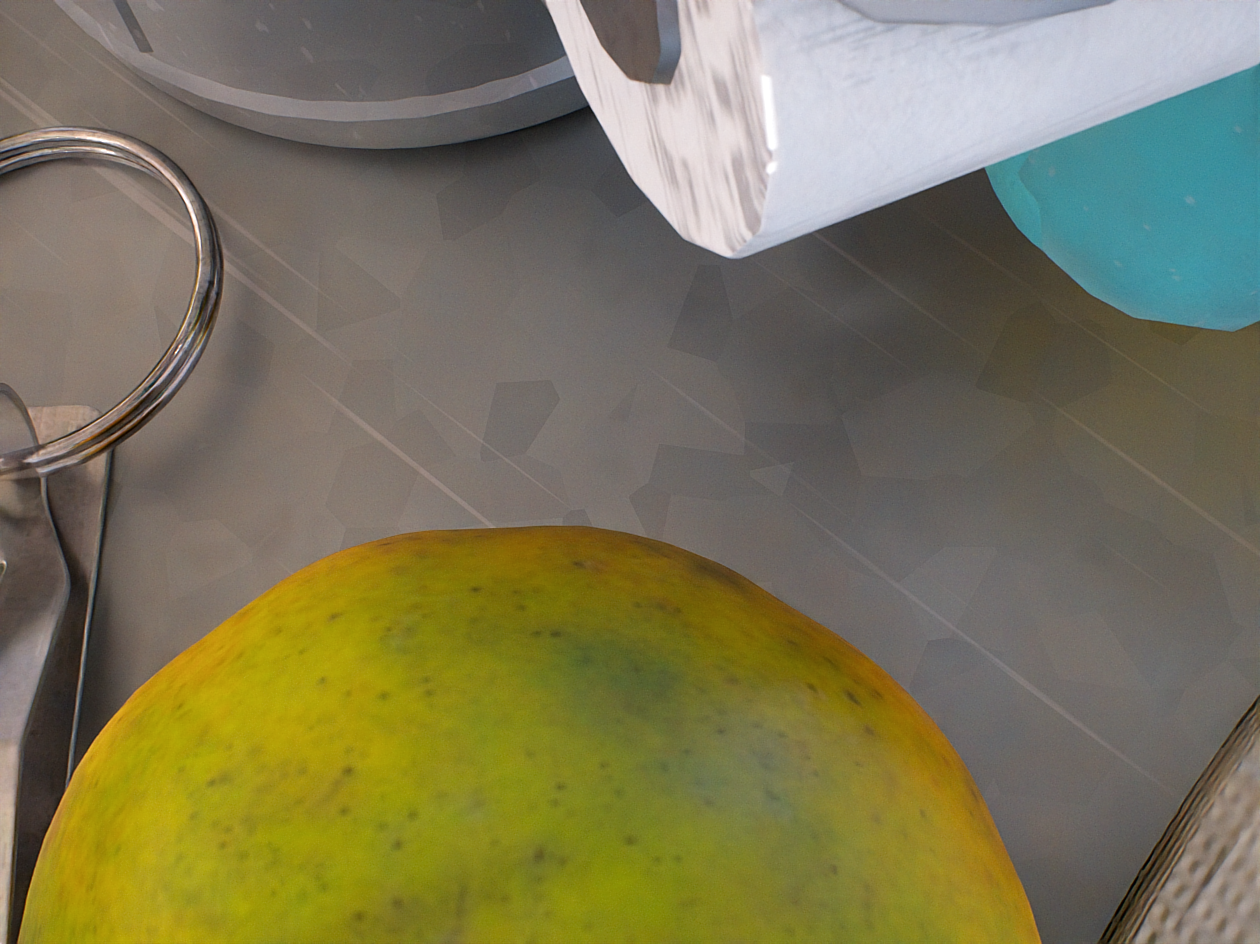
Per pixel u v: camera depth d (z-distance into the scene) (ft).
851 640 0.884
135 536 0.942
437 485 0.928
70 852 0.713
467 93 0.929
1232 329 0.479
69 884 0.706
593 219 0.950
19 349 0.974
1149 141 0.449
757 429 0.913
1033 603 0.877
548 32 0.912
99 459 0.949
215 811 0.677
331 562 0.744
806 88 0.247
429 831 0.664
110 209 0.986
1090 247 0.464
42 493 0.943
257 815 0.672
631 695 0.688
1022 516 0.887
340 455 0.938
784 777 0.681
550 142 0.963
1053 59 0.257
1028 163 0.466
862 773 0.695
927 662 0.877
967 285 0.917
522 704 0.681
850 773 0.693
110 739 0.731
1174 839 0.803
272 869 0.663
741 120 0.253
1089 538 0.881
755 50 0.244
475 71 0.921
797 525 0.900
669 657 0.700
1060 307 0.908
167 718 0.713
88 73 1.007
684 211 0.276
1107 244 0.462
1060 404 0.897
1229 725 0.853
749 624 0.720
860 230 0.930
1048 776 0.858
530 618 0.703
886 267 0.924
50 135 0.984
